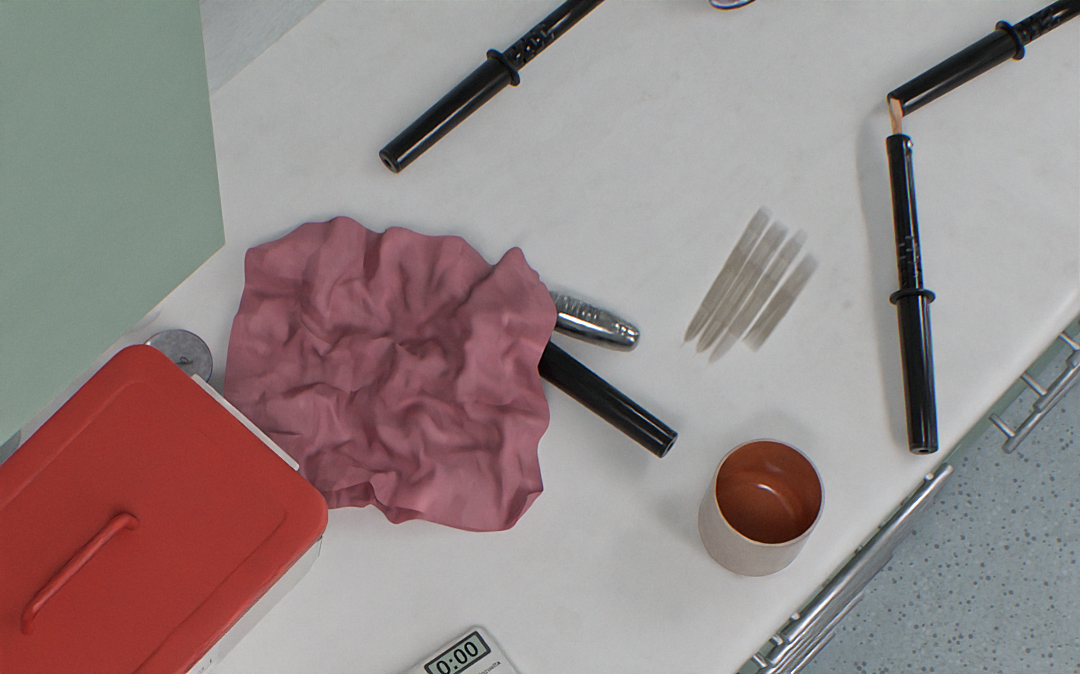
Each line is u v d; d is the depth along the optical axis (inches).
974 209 68.58
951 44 70.07
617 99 69.36
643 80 69.54
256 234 68.08
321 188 68.48
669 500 66.08
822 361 67.22
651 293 67.71
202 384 63.04
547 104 69.28
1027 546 102.24
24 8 29.40
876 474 66.35
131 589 61.01
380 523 65.84
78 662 60.50
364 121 69.07
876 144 69.09
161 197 37.64
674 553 65.68
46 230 35.20
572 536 65.78
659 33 69.98
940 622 101.30
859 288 67.84
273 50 69.69
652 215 68.36
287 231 68.11
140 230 38.02
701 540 65.79
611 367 67.10
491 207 68.37
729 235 68.22
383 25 69.94
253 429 62.72
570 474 66.25
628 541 65.76
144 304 40.64
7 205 33.50
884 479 66.31
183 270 40.84
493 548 65.67
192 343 66.99
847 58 69.86
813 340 67.39
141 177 36.42
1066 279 68.03
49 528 61.42
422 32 69.89
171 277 40.66
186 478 61.79
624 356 67.19
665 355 67.21
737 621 65.19
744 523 65.89
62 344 39.14
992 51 68.81
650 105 69.32
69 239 36.12
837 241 68.23
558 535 65.79
